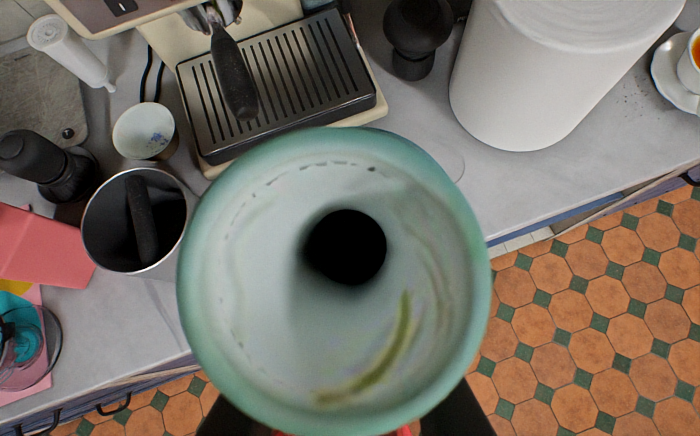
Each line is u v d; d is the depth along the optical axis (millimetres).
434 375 52
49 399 489
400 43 477
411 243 67
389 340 64
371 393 56
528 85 399
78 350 503
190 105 514
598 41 340
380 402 54
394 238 79
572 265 1351
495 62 404
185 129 583
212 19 379
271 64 521
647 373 1240
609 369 1252
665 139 517
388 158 51
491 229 503
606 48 338
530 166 522
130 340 501
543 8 354
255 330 61
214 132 499
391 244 87
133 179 451
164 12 331
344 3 431
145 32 482
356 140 50
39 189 552
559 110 427
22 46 654
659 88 518
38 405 488
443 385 51
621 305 1302
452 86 529
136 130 558
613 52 340
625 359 1256
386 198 63
